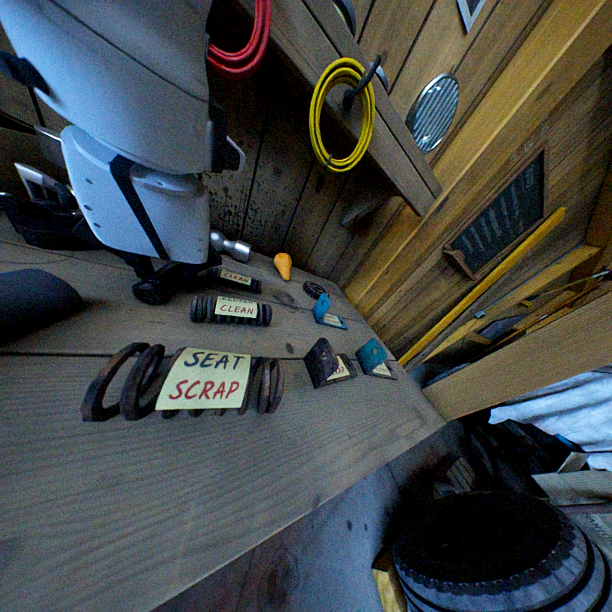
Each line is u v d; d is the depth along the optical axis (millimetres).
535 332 242
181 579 83
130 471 101
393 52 352
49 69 69
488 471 1369
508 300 1576
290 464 144
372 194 458
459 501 758
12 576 67
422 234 575
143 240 157
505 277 1245
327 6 187
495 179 648
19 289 116
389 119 275
